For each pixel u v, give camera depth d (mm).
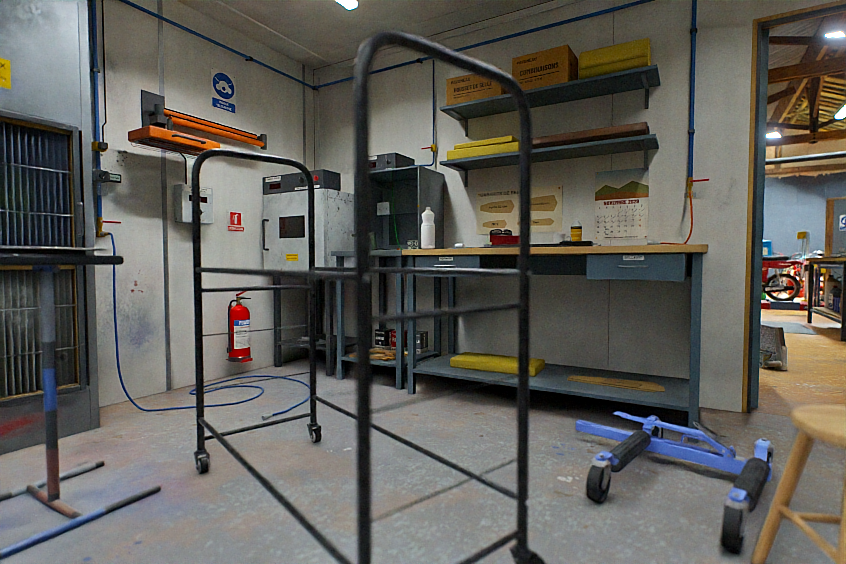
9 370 2001
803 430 1071
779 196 13555
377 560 1263
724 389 2544
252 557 1276
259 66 3503
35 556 1281
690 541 1348
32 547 1321
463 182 3306
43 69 2056
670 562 1254
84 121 2198
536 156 2857
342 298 3202
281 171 3710
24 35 1996
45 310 1501
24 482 1713
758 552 1234
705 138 2547
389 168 3265
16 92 1976
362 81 826
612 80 2573
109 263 1594
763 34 2473
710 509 1523
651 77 2531
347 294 3893
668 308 2669
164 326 2914
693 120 2548
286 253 3393
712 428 2266
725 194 2509
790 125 9631
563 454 1959
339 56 3740
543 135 3002
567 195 2938
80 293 2181
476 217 3257
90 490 1652
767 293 8284
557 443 2079
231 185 3313
